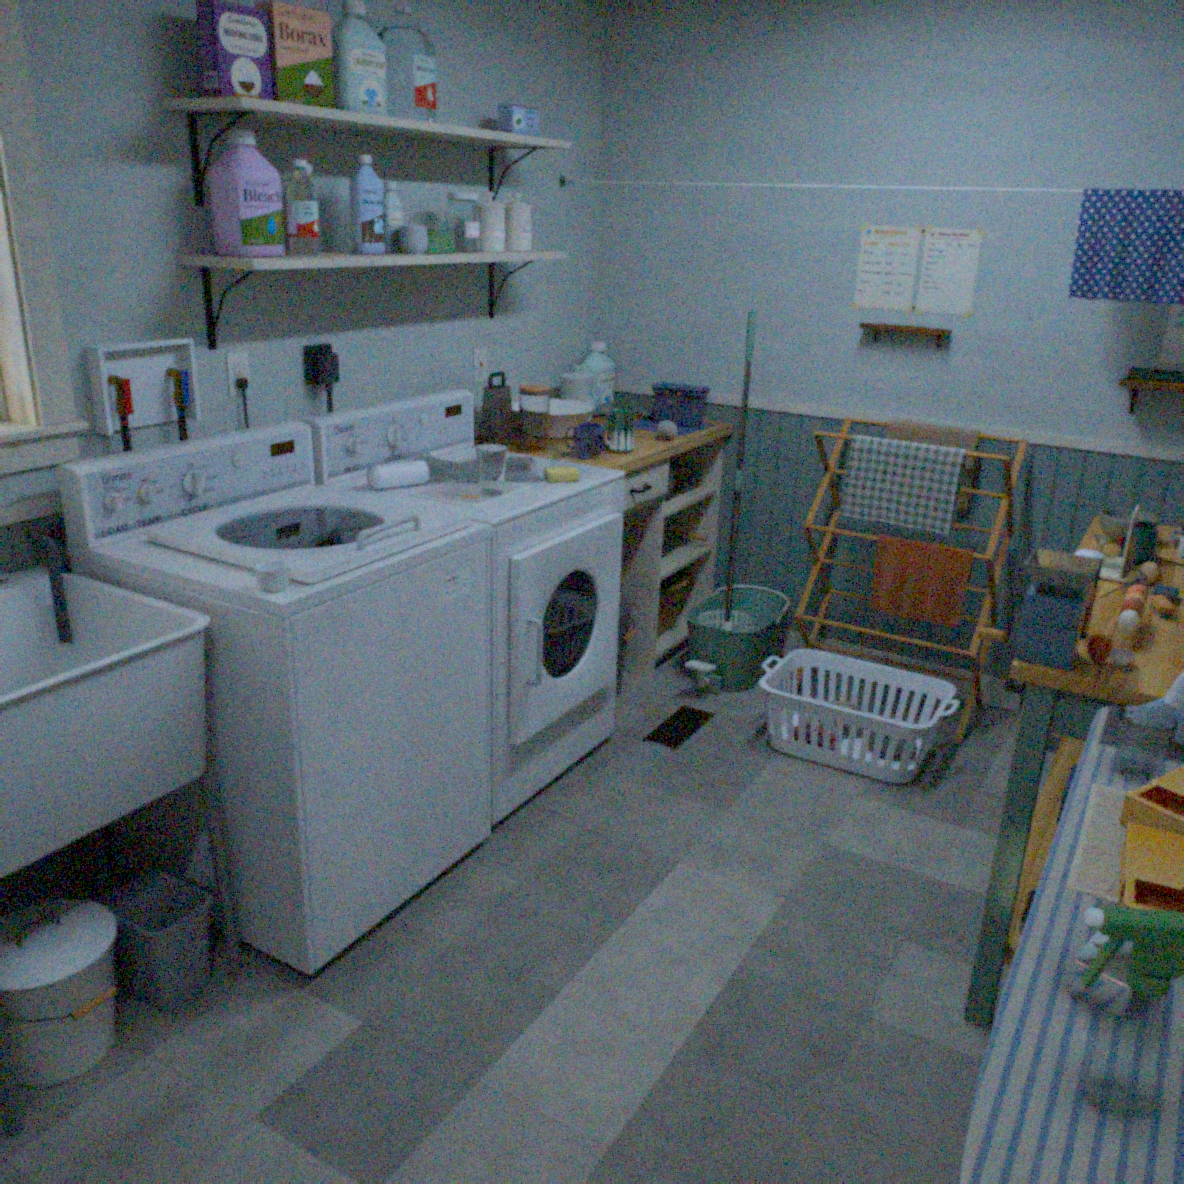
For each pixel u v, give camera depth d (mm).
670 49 3795
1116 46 3118
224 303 2680
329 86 2630
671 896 2717
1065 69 3199
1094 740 1733
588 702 3295
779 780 3296
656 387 3958
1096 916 952
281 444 2740
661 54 3816
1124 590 2460
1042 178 3312
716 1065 2181
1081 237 3039
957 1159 1981
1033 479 3576
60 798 1897
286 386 2913
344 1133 1992
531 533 2808
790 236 3764
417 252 2954
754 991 2393
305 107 2450
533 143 3230
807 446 3951
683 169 3895
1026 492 3600
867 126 3530
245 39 2402
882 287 3650
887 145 3515
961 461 3273
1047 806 2831
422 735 2531
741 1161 1961
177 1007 2284
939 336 3596
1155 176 3159
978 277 3486
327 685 2203
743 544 4201
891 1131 2037
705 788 3235
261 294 2774
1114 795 1564
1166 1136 979
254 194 2468
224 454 2588
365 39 2686
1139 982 958
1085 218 3024
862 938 2583
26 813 1844
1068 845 1435
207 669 2225
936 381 3648
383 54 2752
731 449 4112
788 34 3576
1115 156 3196
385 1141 1978
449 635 2544
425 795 2593
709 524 4229
